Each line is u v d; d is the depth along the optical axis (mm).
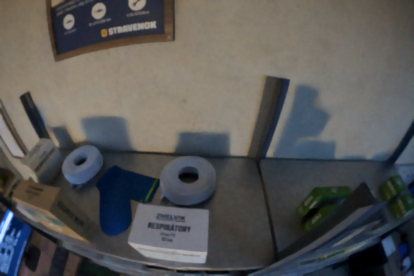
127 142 613
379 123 486
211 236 403
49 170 470
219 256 362
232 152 632
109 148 638
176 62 413
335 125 521
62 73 406
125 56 395
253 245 382
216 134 577
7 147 655
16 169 859
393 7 157
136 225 291
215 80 447
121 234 386
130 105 504
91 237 362
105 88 459
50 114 515
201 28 350
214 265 344
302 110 493
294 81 430
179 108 512
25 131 575
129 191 488
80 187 485
